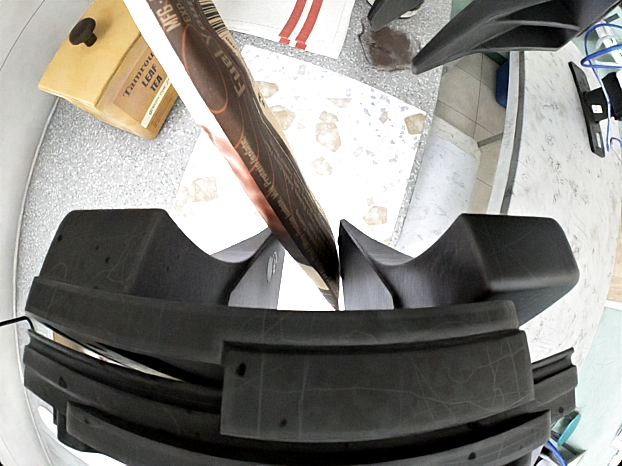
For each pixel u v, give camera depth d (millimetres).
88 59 155
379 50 318
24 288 265
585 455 685
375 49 318
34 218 269
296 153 308
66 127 274
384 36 319
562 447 1022
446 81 1288
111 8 154
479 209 1307
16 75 158
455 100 1293
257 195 94
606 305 1325
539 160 304
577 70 317
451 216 946
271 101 304
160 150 292
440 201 941
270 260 100
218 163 299
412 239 930
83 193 280
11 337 243
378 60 318
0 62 114
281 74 305
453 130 1055
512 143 321
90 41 149
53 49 205
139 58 184
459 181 950
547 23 53
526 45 74
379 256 80
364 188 316
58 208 275
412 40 324
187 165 295
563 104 316
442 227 942
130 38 159
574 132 319
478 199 1306
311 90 309
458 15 62
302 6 305
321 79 310
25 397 248
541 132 306
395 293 57
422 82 325
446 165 944
